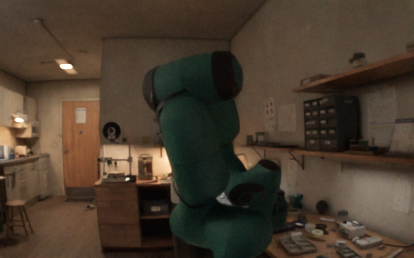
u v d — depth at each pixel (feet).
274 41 7.516
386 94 3.639
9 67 12.712
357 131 4.371
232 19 9.414
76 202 15.861
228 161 2.872
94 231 10.891
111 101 10.555
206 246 1.891
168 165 10.988
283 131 7.202
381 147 3.505
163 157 10.954
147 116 10.859
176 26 9.958
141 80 10.839
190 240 1.957
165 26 9.895
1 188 10.505
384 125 3.713
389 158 2.805
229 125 2.223
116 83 10.613
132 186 8.985
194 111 1.606
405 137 2.934
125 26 9.570
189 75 1.742
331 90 4.825
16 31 8.267
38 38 9.436
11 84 14.405
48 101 17.290
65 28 8.963
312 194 5.782
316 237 3.905
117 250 8.954
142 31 10.241
